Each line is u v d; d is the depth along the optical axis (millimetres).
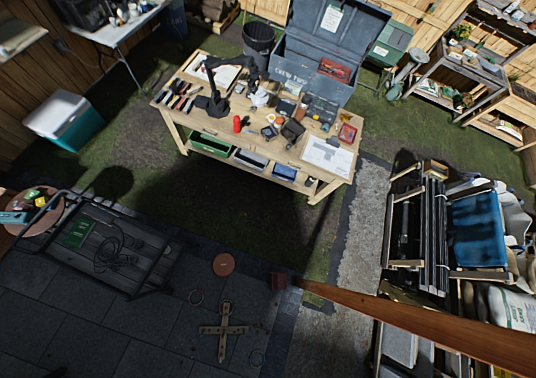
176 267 1912
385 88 3523
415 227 2280
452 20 2809
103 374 1532
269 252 2128
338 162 1684
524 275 1766
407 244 2152
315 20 2591
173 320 1755
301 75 2605
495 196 1690
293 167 1708
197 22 3204
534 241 2760
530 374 360
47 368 1476
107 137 2246
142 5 2018
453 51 2780
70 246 1209
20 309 1569
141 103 2494
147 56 2795
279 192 2406
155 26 2979
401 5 2849
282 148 1636
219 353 1714
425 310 614
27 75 1780
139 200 2066
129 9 2061
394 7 2908
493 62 2919
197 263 1961
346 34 2619
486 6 2404
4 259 1665
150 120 2431
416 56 3081
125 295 1151
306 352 1860
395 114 3350
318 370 1823
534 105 2903
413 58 2973
